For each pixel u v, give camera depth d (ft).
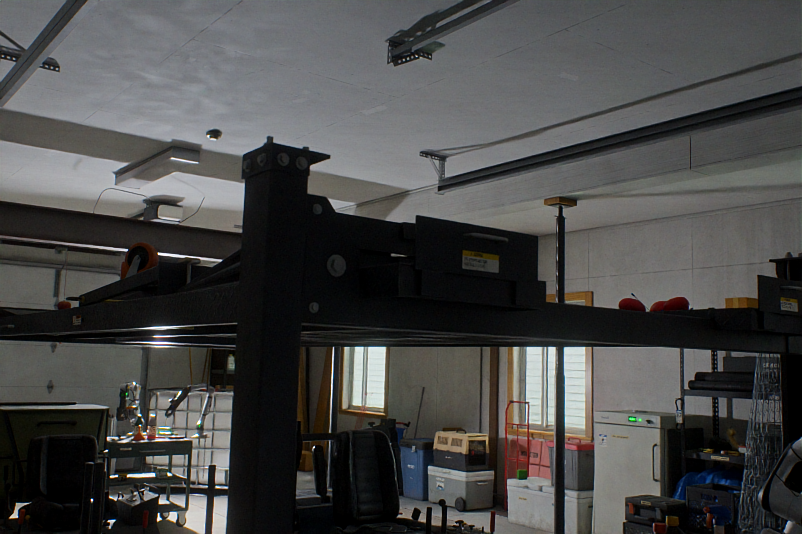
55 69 13.573
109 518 15.567
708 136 15.228
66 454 16.526
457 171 20.151
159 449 23.963
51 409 17.291
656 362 25.088
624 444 22.945
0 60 12.953
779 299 9.062
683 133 13.457
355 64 13.151
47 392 33.919
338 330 9.016
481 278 6.284
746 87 13.692
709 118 13.223
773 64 12.650
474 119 15.883
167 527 24.201
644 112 15.158
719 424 23.212
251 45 12.487
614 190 17.400
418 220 5.904
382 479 14.700
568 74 13.321
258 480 5.385
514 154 18.395
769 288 8.946
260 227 5.676
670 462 22.080
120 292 10.869
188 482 24.441
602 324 7.841
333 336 10.995
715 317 9.043
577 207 24.177
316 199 5.900
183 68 13.563
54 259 34.697
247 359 5.634
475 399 31.443
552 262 28.950
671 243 25.084
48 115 16.455
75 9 9.434
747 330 9.475
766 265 22.563
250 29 11.886
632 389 25.695
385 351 36.377
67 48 12.836
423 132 16.869
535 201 18.778
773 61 12.529
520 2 10.755
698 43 11.926
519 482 26.215
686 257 24.612
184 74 13.848
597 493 23.523
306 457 37.461
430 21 11.427
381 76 13.663
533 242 6.645
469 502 28.286
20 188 23.786
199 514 26.364
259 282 5.605
